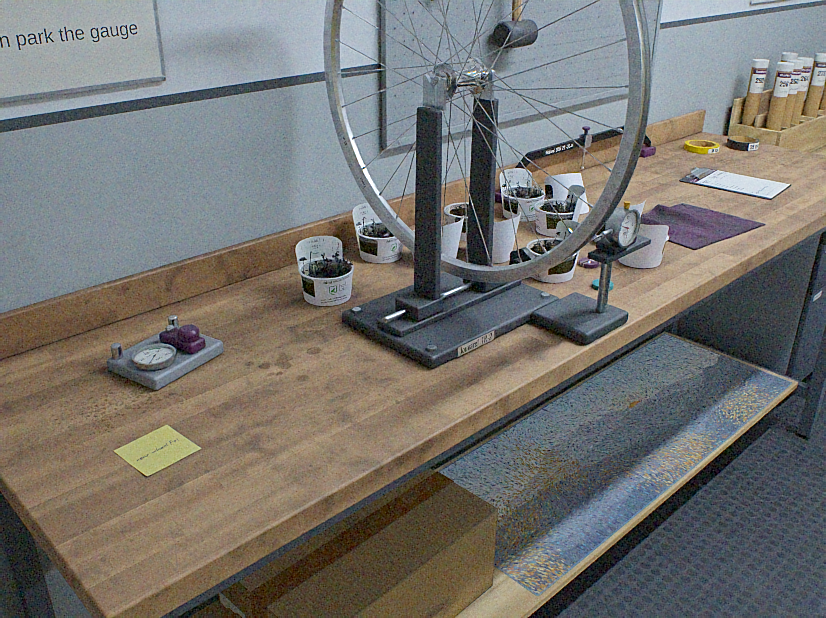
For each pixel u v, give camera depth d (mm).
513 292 1402
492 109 1201
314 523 942
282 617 1382
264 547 896
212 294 1444
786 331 2605
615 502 1987
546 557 1815
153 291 1373
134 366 1168
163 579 819
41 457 1005
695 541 2145
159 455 1009
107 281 1331
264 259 1517
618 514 1947
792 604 1944
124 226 1320
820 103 2897
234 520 901
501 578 1758
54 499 932
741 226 1765
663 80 2344
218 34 1323
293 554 1520
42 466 988
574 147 2046
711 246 1661
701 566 2062
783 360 2643
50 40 1136
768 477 2392
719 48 2515
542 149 1958
